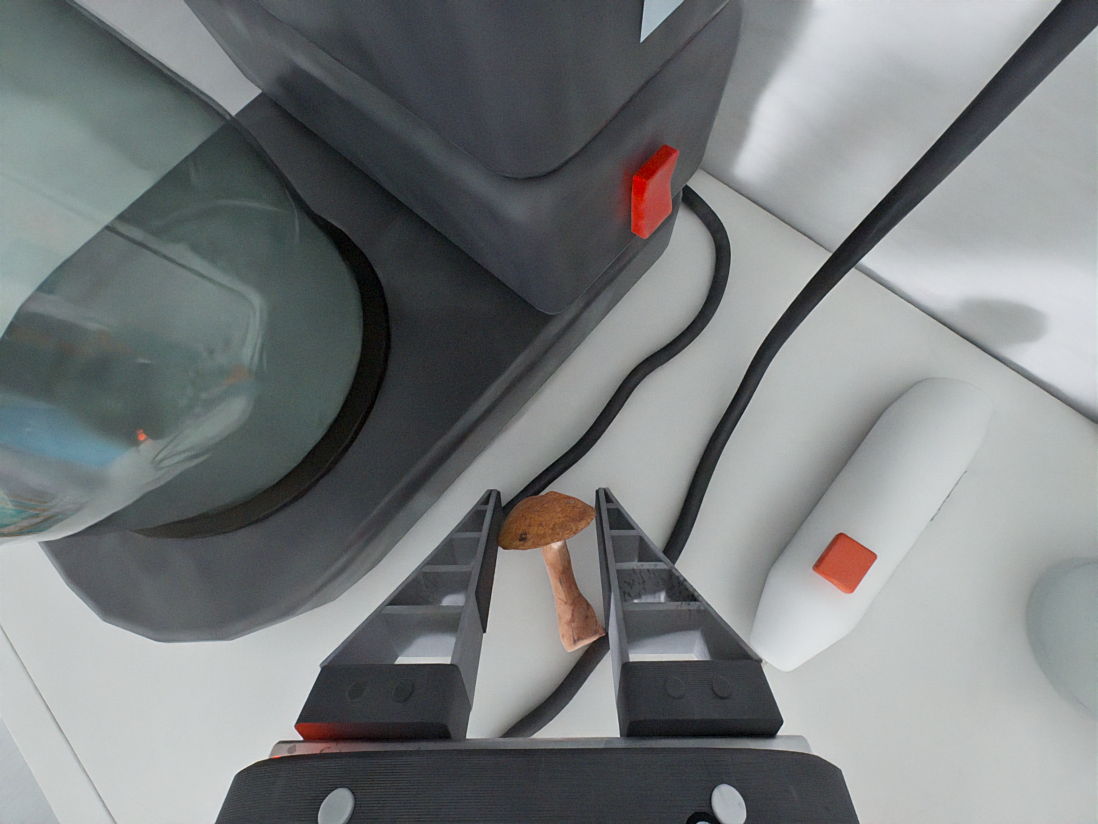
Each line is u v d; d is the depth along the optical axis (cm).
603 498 15.0
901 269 17.4
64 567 13.9
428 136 9.7
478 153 8.1
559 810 7.0
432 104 7.9
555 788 7.2
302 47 10.8
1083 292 13.6
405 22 6.4
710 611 10.7
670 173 11.5
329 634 16.5
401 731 8.9
